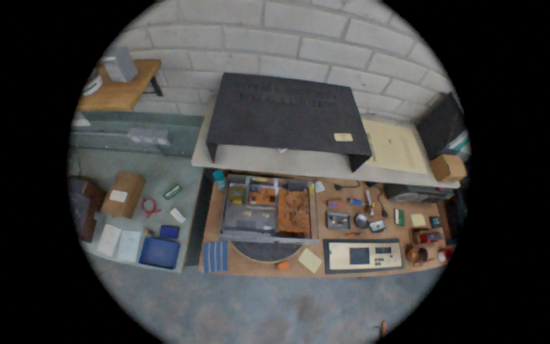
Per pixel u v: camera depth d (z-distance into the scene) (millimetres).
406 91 580
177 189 920
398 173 569
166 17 407
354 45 468
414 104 626
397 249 898
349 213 991
